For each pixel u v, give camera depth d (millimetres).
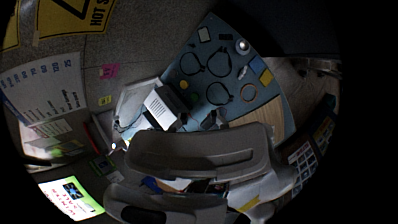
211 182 1046
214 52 423
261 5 182
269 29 255
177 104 480
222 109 438
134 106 778
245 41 266
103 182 900
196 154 90
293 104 483
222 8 473
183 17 353
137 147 114
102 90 346
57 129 195
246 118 355
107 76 316
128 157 93
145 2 205
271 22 203
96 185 700
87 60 206
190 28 453
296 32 88
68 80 179
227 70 402
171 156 97
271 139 196
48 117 131
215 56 424
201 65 447
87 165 997
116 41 244
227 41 378
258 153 54
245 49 272
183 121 159
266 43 388
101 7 137
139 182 1421
